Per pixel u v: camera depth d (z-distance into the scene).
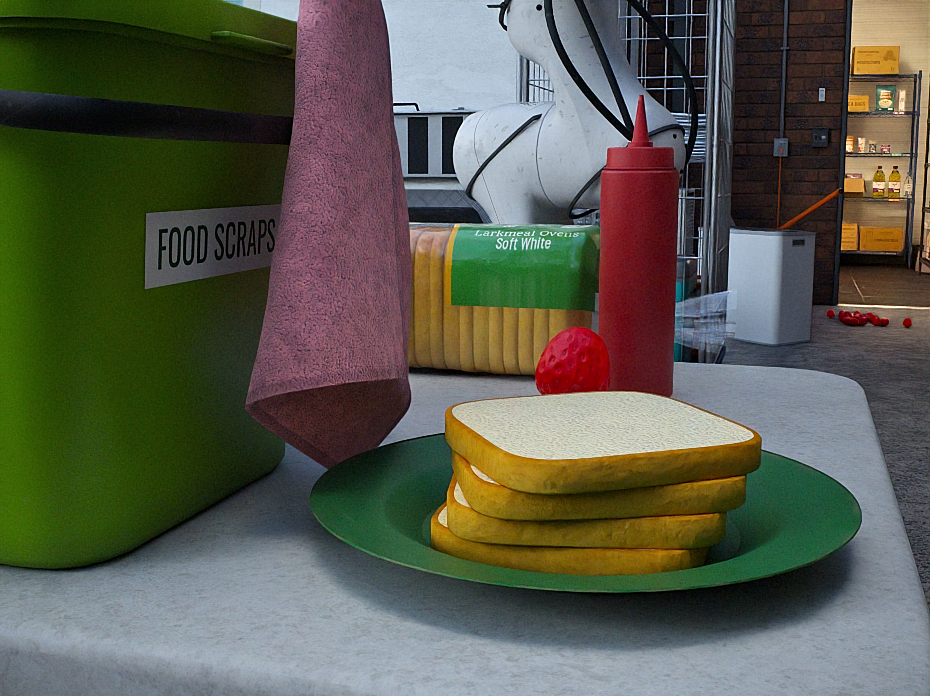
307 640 0.360
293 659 0.345
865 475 0.554
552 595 0.398
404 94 6.055
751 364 5.032
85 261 0.392
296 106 0.459
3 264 0.386
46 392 0.398
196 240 0.455
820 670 0.337
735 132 7.249
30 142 0.374
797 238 5.535
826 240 7.185
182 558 0.436
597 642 0.358
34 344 0.393
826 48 6.994
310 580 0.413
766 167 7.226
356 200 0.465
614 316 0.728
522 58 3.701
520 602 0.392
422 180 6.103
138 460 0.433
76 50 0.373
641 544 0.402
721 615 0.380
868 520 0.482
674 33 7.184
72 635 0.364
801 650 0.351
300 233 0.448
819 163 7.121
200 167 0.451
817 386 0.785
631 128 1.003
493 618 0.378
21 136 0.374
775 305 5.529
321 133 0.454
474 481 0.406
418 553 0.393
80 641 0.362
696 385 0.789
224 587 0.405
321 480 0.474
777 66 7.104
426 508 0.484
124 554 0.440
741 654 0.349
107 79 0.384
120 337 0.412
